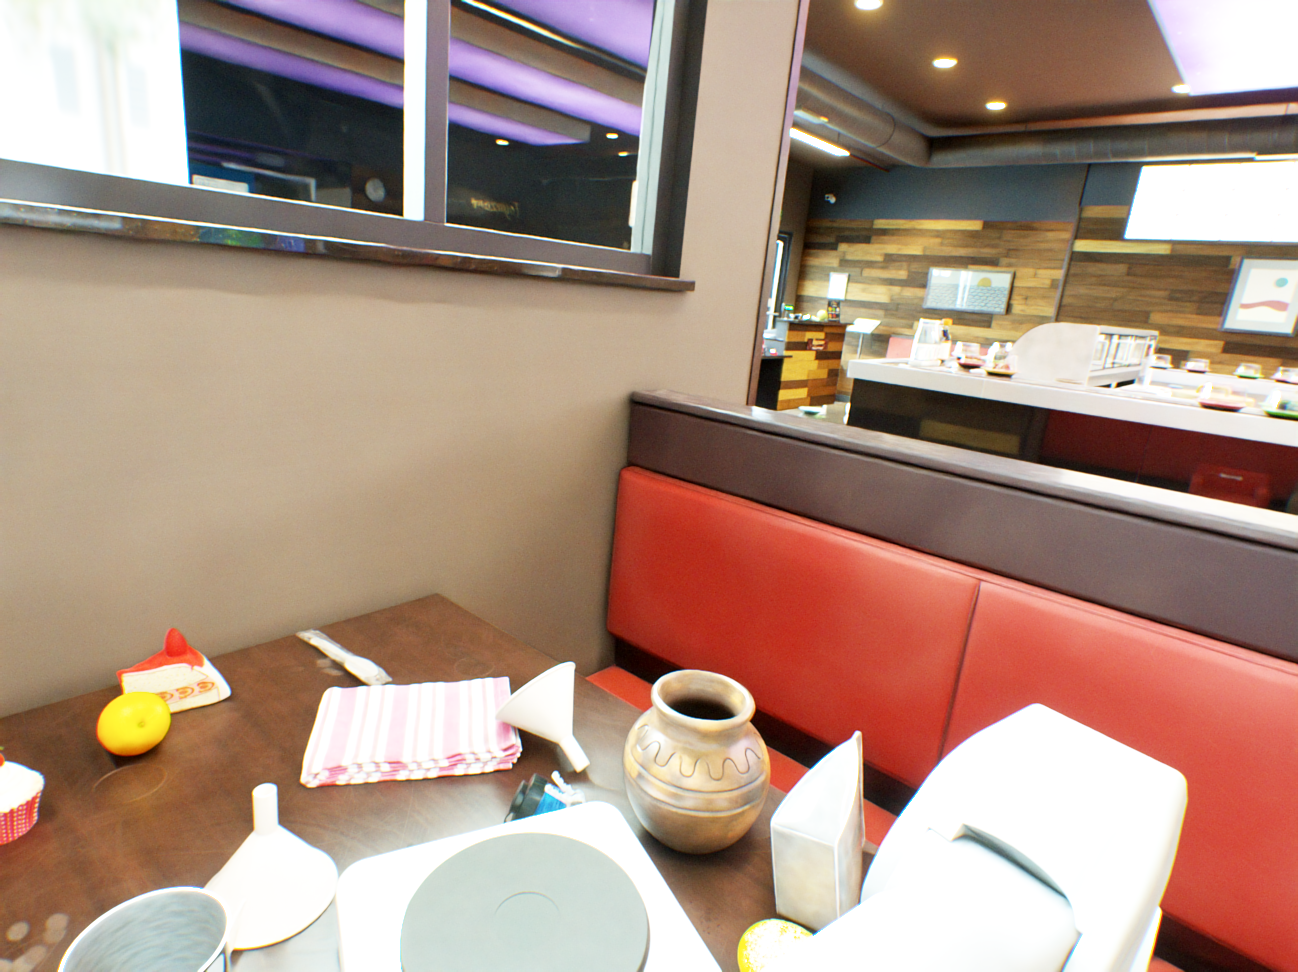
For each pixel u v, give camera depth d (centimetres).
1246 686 89.3
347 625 112.2
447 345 117.0
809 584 126.1
